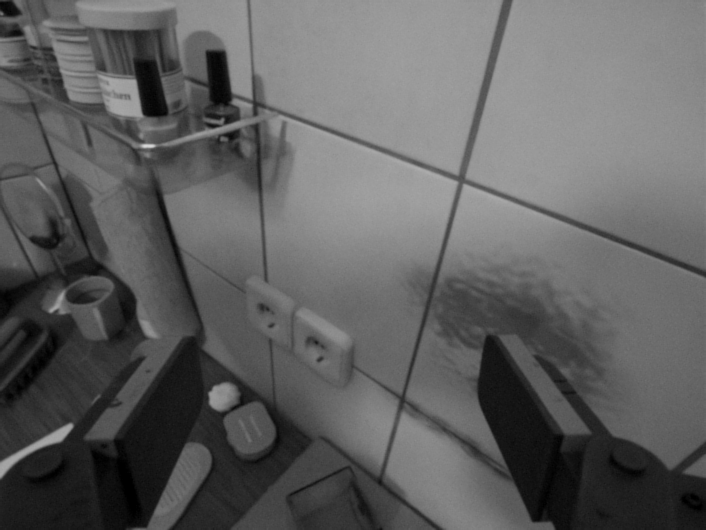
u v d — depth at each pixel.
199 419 0.625
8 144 0.702
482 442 0.383
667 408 0.257
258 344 0.585
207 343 0.711
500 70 0.228
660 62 0.184
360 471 0.544
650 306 0.236
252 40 0.330
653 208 0.213
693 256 0.211
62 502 0.056
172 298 0.607
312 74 0.308
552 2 0.199
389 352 0.407
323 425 0.578
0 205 0.733
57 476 0.060
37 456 0.061
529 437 0.080
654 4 0.176
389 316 0.382
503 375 0.094
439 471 0.450
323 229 0.383
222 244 0.515
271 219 0.426
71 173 0.750
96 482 0.060
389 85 0.274
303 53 0.304
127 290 0.829
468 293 0.313
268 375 0.614
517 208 0.259
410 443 0.460
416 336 0.372
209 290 0.603
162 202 0.567
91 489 0.058
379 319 0.393
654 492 0.058
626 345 0.255
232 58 0.353
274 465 0.580
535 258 0.267
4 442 0.570
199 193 0.492
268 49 0.323
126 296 0.815
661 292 0.229
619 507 0.056
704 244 0.206
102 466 0.068
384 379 0.433
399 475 0.510
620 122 0.204
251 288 0.493
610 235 0.233
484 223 0.278
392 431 0.474
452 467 0.432
